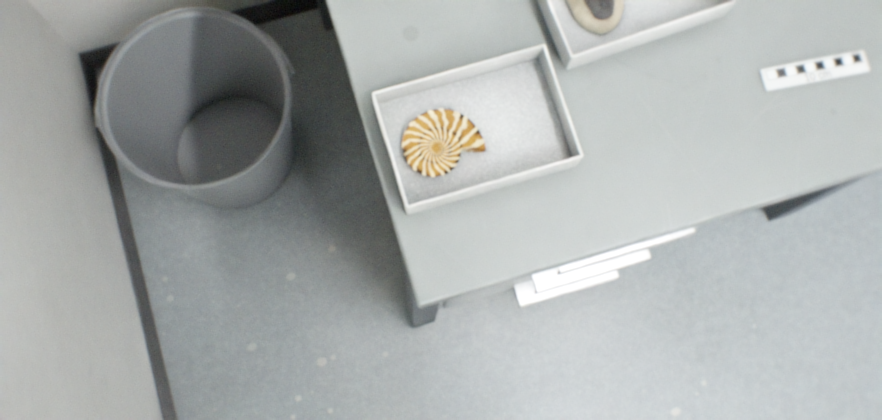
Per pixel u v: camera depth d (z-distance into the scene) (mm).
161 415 1401
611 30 783
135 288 1446
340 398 1481
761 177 761
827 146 768
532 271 743
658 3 789
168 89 1455
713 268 1534
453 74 753
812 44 787
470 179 753
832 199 1562
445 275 740
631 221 752
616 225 751
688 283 1528
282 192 1553
